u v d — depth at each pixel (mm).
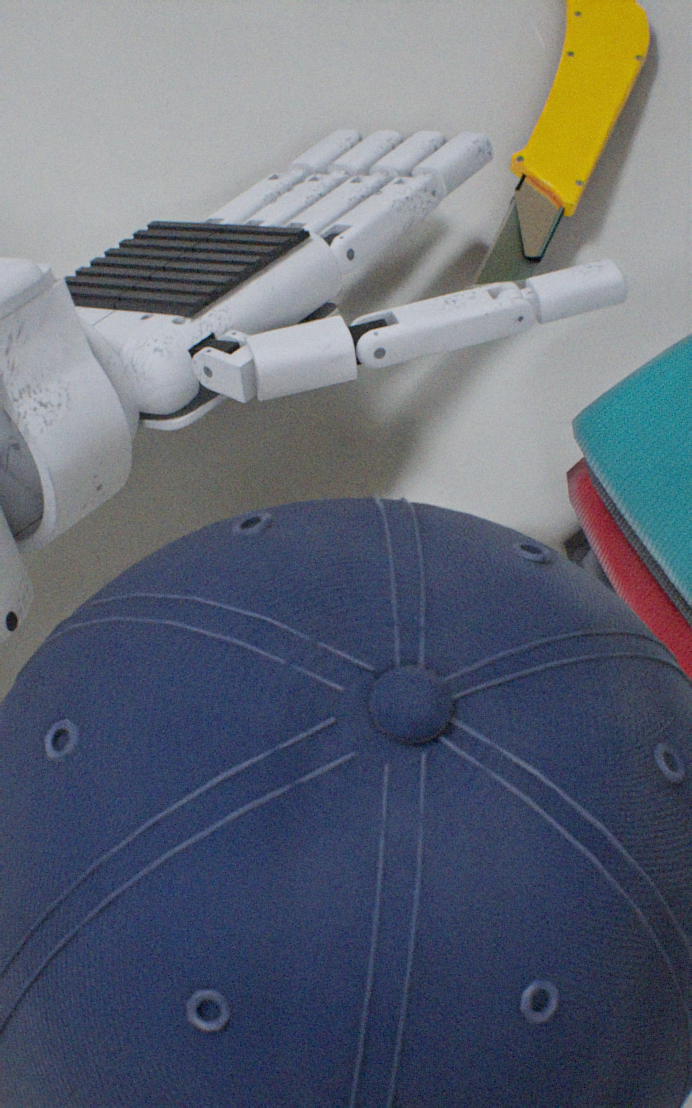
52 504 693
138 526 801
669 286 864
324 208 787
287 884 452
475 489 816
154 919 457
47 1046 481
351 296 853
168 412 718
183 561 503
